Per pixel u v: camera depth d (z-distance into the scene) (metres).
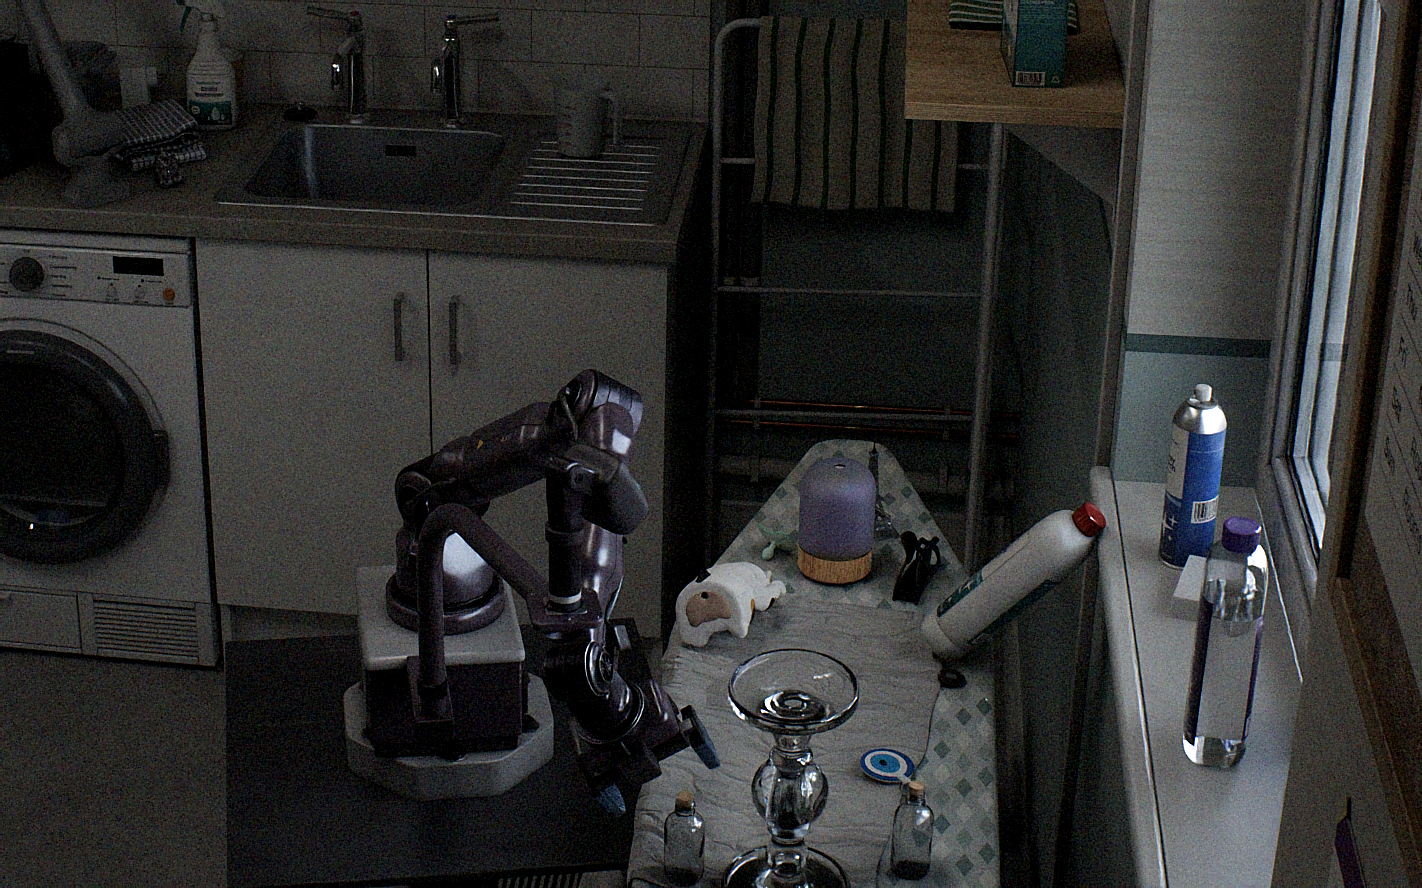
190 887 3.783
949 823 2.424
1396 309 1.212
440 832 2.551
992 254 3.887
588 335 4.041
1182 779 2.173
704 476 4.765
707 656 2.735
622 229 3.990
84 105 4.109
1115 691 2.335
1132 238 2.676
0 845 3.881
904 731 2.584
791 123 4.364
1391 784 1.119
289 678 2.843
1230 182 2.602
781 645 2.756
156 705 4.289
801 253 4.577
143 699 4.308
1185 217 2.623
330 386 4.146
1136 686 2.327
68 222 4.094
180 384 4.189
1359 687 1.213
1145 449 2.723
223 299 4.121
